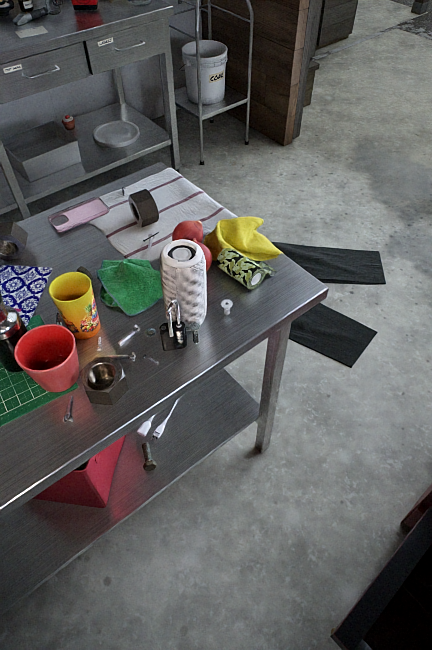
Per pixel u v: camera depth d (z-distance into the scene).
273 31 2.657
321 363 1.970
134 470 1.456
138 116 2.869
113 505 1.389
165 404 0.900
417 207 2.634
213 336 0.976
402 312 2.145
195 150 3.031
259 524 1.563
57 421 0.855
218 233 1.104
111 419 0.856
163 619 1.395
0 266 1.111
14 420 0.857
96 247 1.155
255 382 1.914
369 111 3.334
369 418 1.807
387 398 1.862
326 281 2.272
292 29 2.549
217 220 1.213
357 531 1.547
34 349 0.885
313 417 1.811
